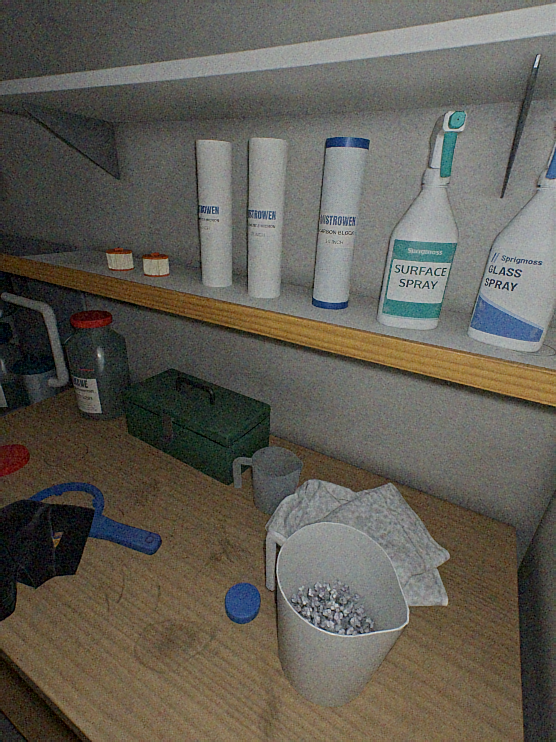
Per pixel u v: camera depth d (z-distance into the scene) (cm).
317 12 60.4
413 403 75.5
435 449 76.6
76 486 76.0
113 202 96.7
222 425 77.8
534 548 70.4
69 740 94.2
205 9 68.8
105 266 86.6
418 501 78.7
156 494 76.9
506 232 46.5
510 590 61.8
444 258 50.7
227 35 68.4
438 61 38.6
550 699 48.8
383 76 43.9
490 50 35.4
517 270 46.1
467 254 61.7
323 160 67.6
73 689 47.2
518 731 45.8
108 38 80.7
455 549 68.4
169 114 73.6
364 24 57.9
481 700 48.3
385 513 71.8
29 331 138.6
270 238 63.5
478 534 71.7
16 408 131.9
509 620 57.5
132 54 79.2
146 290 64.6
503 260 46.9
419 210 49.4
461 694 48.7
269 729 44.6
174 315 100.3
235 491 78.6
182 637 52.9
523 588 70.4
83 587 58.8
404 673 50.4
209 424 77.9
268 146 57.8
